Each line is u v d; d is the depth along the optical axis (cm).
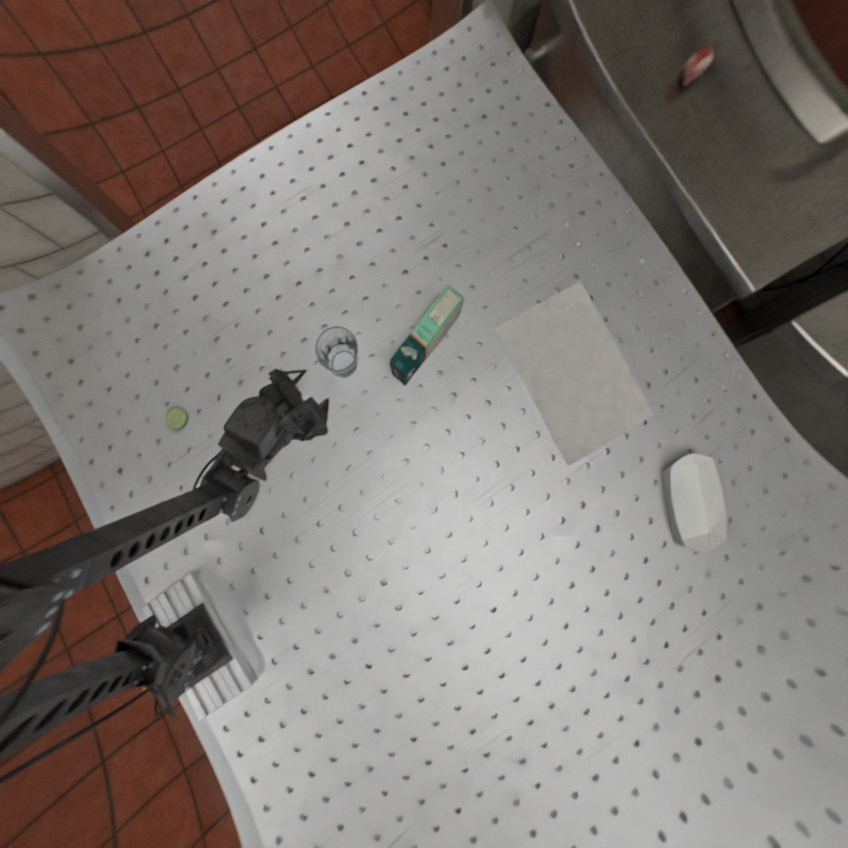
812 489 86.1
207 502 57.5
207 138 191.1
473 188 93.8
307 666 81.3
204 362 88.5
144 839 155.8
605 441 87.0
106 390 87.6
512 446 86.7
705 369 89.1
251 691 80.5
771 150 89.4
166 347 89.9
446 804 78.1
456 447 86.6
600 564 84.0
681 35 92.5
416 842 77.3
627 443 87.0
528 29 122.5
